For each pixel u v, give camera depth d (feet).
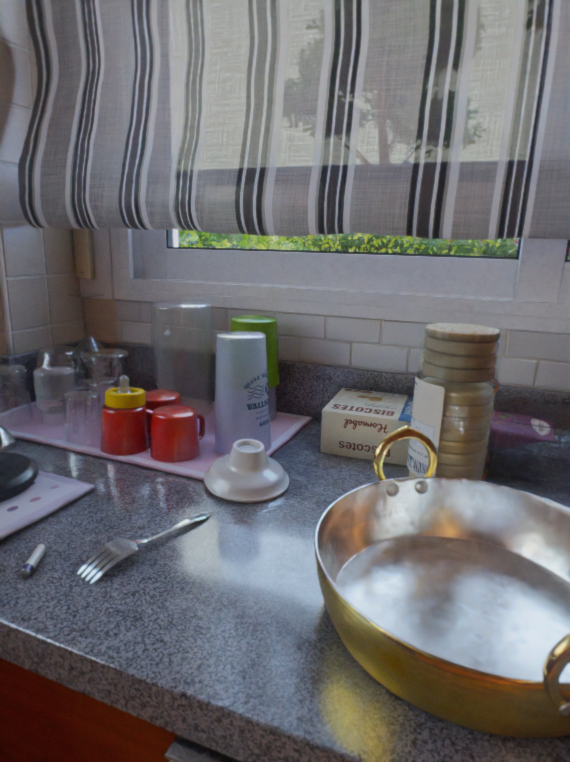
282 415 3.081
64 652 1.314
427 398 2.060
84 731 1.473
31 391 3.223
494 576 1.626
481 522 1.826
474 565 1.682
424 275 2.868
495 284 2.741
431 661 1.042
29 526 1.858
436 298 2.728
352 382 2.957
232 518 1.954
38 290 3.262
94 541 1.778
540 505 1.718
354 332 2.952
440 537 1.843
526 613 1.461
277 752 1.112
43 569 1.617
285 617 1.438
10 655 1.410
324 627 1.404
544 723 1.029
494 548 1.780
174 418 2.349
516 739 1.085
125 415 2.412
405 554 1.736
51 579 1.571
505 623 1.420
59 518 1.918
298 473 2.353
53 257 3.344
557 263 2.512
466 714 1.064
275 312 3.114
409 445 2.225
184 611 1.451
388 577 1.612
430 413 2.056
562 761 1.037
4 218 2.968
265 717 1.128
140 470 2.342
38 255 3.229
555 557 1.663
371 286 2.992
